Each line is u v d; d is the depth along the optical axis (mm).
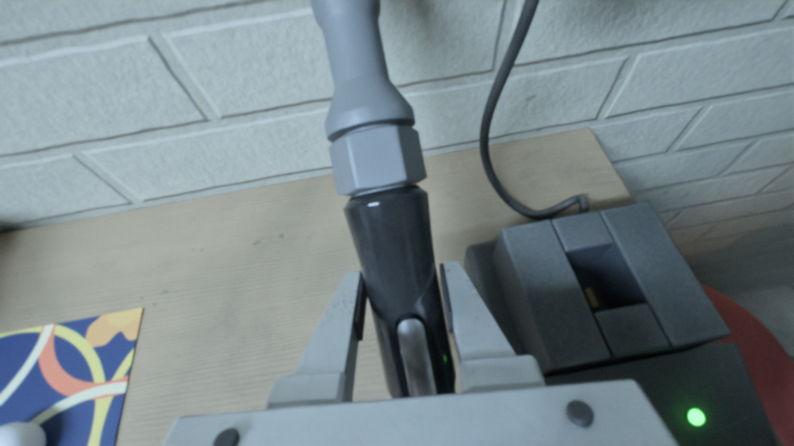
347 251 299
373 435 89
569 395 92
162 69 236
